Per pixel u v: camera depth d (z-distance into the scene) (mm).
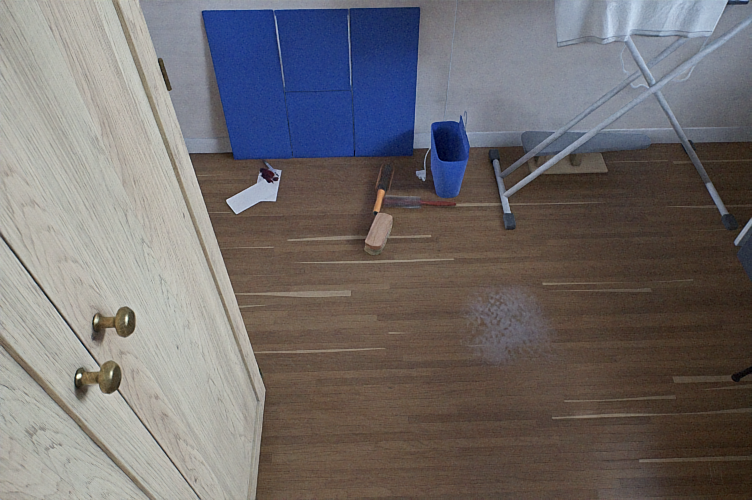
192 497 925
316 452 1588
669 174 2271
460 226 2100
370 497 1515
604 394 1696
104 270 652
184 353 929
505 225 2083
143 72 765
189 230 972
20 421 488
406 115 2198
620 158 2327
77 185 596
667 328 1836
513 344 1799
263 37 1962
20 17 503
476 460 1576
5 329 458
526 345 1796
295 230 2085
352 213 2137
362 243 2049
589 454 1587
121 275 697
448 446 1599
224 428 1172
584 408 1669
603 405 1675
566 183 2238
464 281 1947
